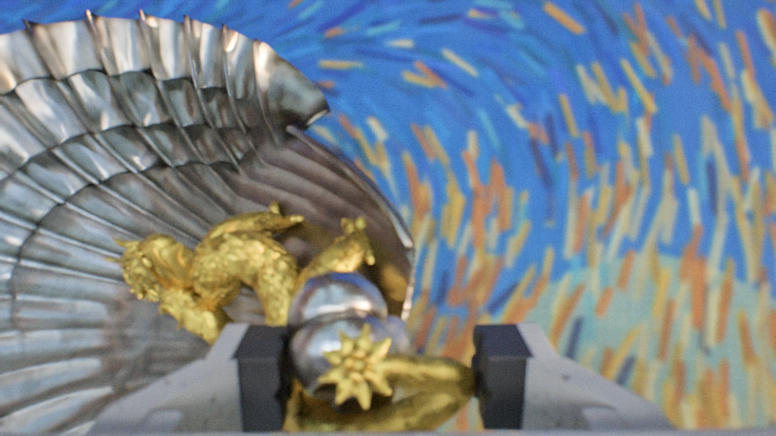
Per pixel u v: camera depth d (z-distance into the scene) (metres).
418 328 0.241
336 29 0.281
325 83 0.274
